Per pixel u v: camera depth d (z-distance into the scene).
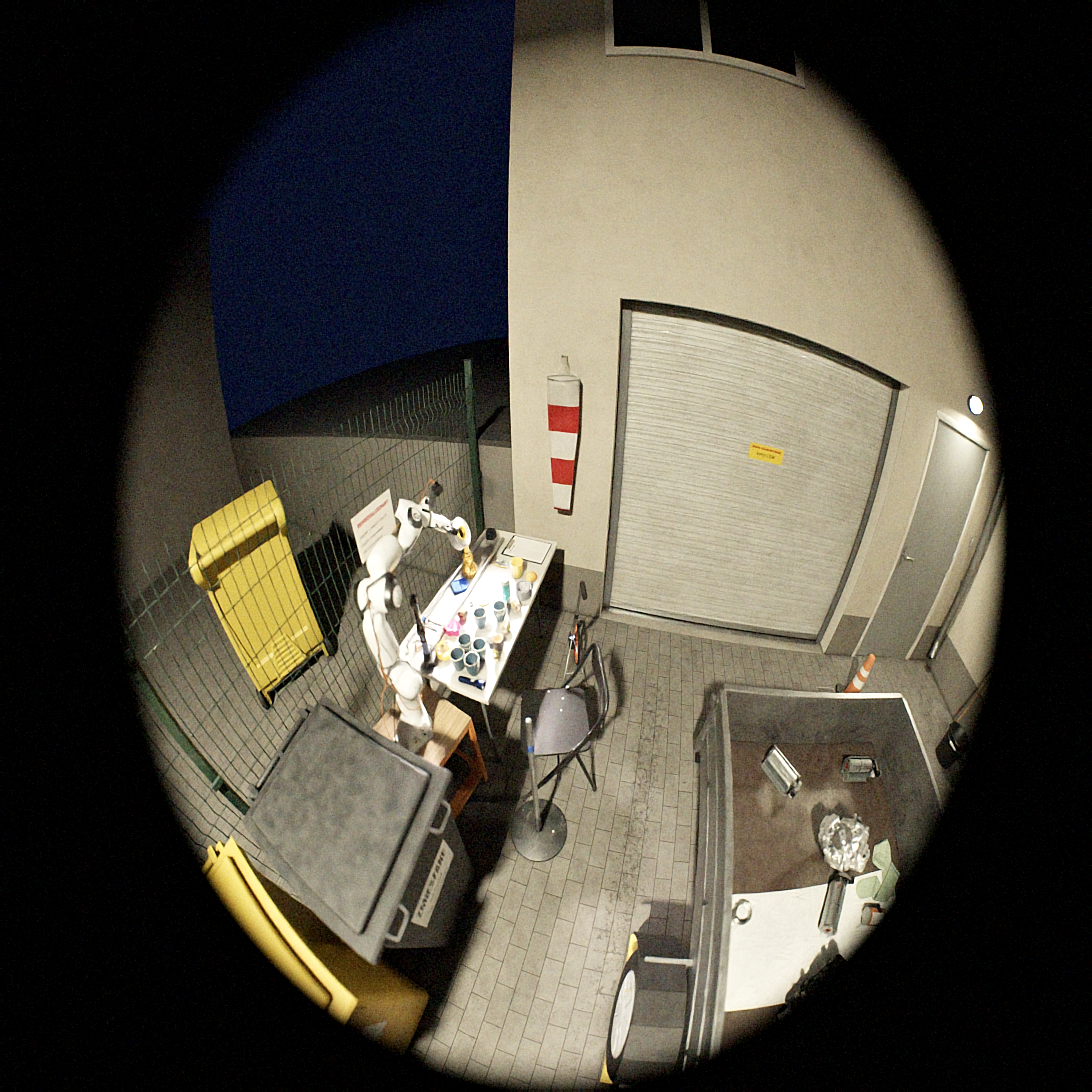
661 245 1.641
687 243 1.586
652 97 1.202
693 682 2.332
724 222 1.450
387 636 1.102
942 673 1.591
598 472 2.380
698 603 2.732
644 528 2.612
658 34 0.938
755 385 1.920
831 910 0.577
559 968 0.941
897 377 1.330
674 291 1.739
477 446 2.562
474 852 1.409
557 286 1.931
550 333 2.075
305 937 0.415
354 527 1.379
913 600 1.819
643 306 1.937
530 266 1.916
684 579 2.680
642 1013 0.504
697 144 1.276
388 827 0.687
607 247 1.741
